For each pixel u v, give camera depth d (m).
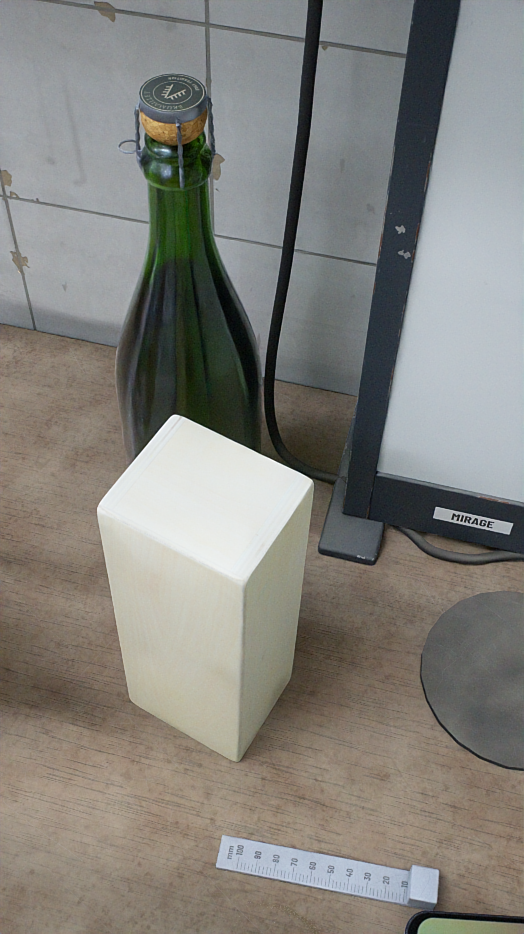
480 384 0.573
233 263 0.723
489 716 0.620
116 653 0.646
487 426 0.598
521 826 0.585
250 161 0.651
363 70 0.582
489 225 0.488
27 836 0.578
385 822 0.585
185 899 0.559
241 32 0.583
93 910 0.555
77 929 0.549
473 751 0.607
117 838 0.578
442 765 0.606
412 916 0.548
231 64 0.600
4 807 0.587
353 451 0.643
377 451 0.637
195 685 0.549
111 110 0.647
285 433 0.754
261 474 0.472
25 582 0.676
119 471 0.731
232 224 0.695
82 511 0.710
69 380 0.782
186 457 0.477
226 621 0.472
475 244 0.499
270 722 0.620
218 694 0.541
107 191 0.701
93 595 0.671
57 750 0.608
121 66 0.620
